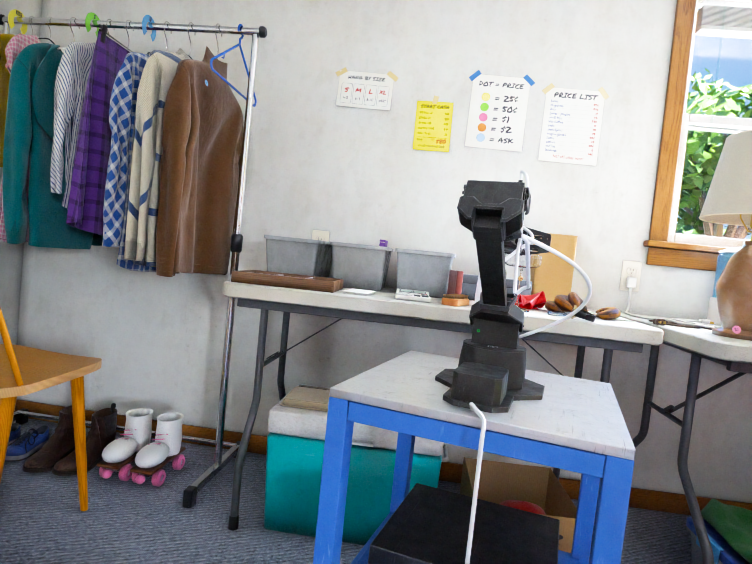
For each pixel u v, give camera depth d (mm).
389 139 2000
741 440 1897
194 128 1607
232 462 1985
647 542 1684
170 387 2138
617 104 1903
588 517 1138
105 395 2171
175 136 1534
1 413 1251
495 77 1946
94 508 1550
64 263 2170
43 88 1682
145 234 1620
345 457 881
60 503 1556
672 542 1699
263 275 1460
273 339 2081
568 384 1097
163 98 1607
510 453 771
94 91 1672
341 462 870
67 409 1925
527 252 822
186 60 1565
